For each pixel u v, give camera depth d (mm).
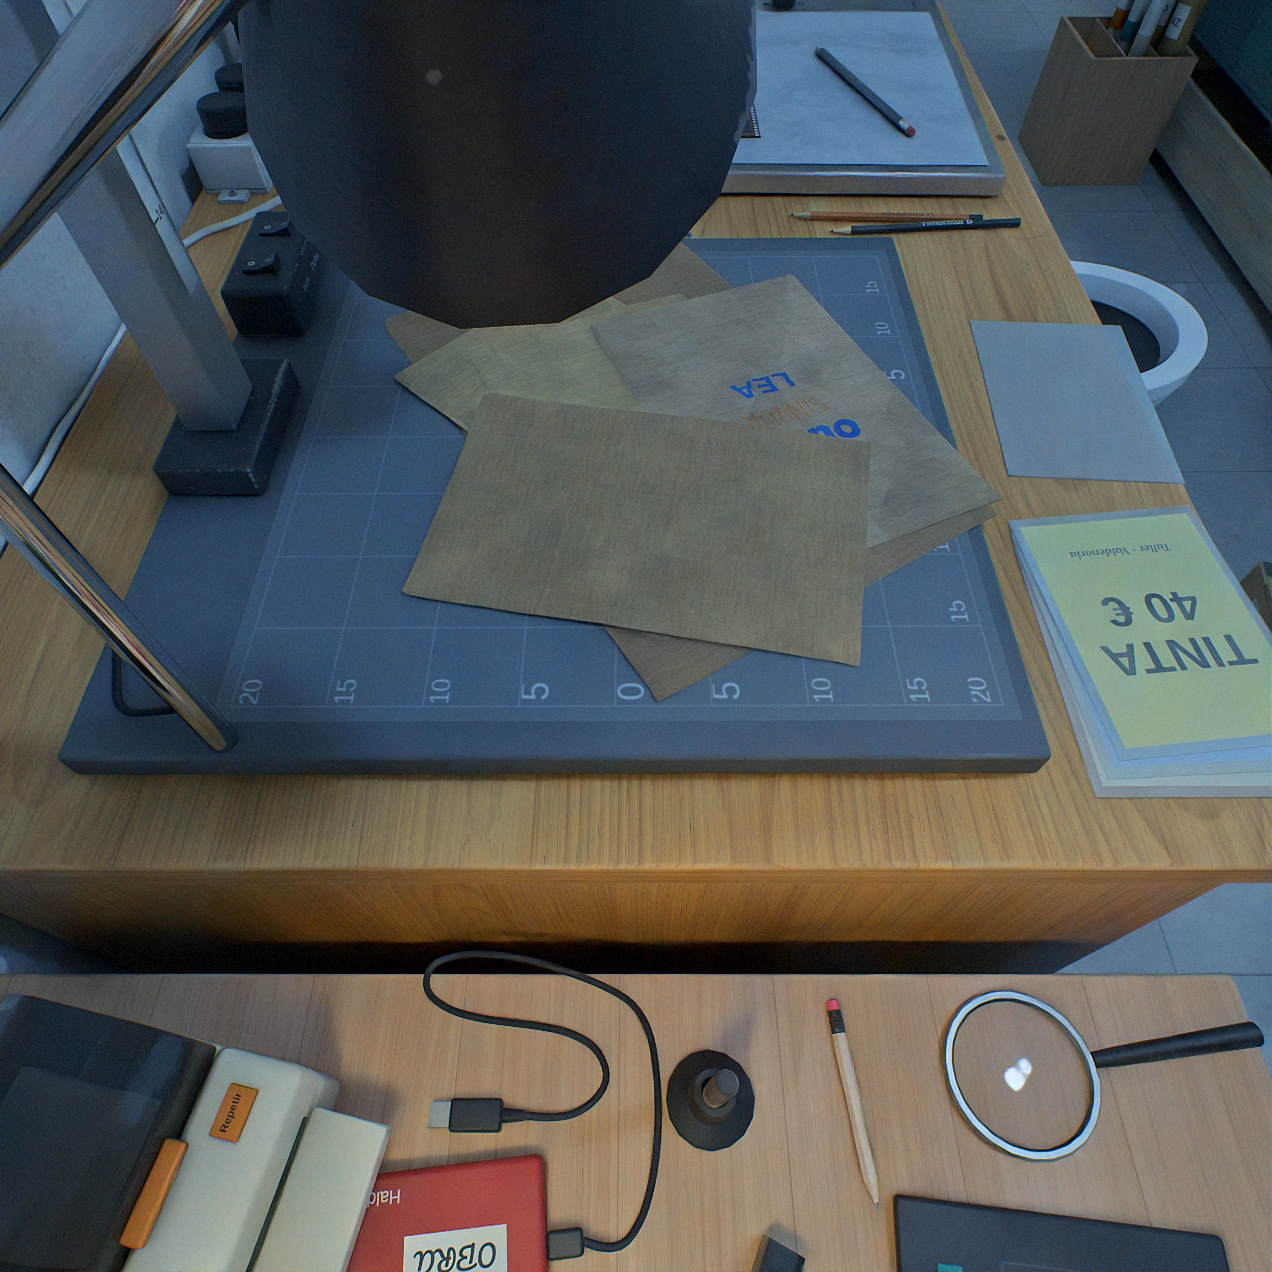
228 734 396
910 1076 459
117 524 519
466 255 146
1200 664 449
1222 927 1224
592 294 158
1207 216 2168
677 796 414
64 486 537
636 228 149
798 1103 452
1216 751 421
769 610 441
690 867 395
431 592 451
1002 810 408
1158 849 397
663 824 406
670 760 400
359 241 150
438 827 406
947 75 797
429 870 397
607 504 482
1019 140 2504
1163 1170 434
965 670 423
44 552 277
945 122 746
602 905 480
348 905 481
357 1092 457
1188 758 419
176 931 531
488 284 152
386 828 406
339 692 419
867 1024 474
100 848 402
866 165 708
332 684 422
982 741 401
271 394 511
